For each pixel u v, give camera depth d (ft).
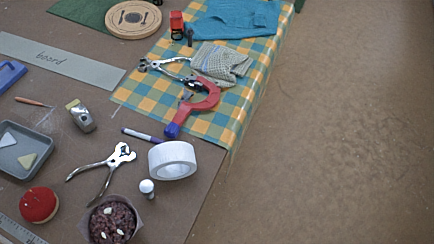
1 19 3.133
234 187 5.229
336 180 5.419
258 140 5.826
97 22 3.148
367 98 6.668
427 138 6.115
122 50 2.927
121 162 2.201
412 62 7.559
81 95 2.571
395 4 9.230
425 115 6.496
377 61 7.456
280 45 3.325
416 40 8.162
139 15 3.158
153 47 2.973
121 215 1.746
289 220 4.938
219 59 2.686
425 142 6.050
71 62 2.785
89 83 2.645
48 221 1.934
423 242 4.800
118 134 2.366
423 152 5.896
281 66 7.076
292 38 7.726
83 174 2.149
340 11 8.667
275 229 4.838
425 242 4.801
